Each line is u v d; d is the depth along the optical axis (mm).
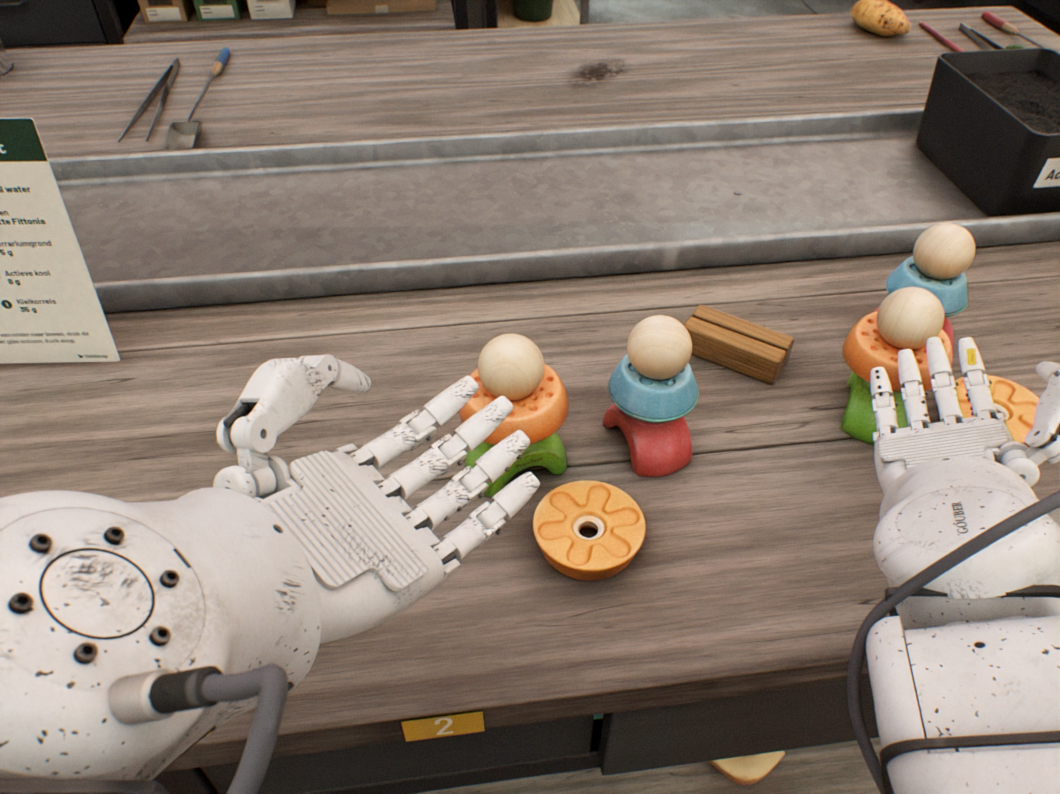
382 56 1234
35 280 663
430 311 785
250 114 1089
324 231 877
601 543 567
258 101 1118
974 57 970
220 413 683
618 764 629
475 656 526
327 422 676
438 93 1141
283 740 495
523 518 606
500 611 550
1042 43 1291
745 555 584
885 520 385
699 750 632
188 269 824
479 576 569
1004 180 867
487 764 644
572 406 692
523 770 662
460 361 733
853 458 652
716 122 1008
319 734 496
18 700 172
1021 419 656
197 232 873
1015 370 729
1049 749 274
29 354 704
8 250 647
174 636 206
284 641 256
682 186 951
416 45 1267
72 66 1199
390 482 387
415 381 713
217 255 843
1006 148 857
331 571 305
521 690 509
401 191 938
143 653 197
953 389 556
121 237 865
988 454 468
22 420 676
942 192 945
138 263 831
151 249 850
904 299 602
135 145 1024
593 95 1140
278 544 262
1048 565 335
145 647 198
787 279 827
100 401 692
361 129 1060
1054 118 899
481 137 977
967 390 551
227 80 1167
